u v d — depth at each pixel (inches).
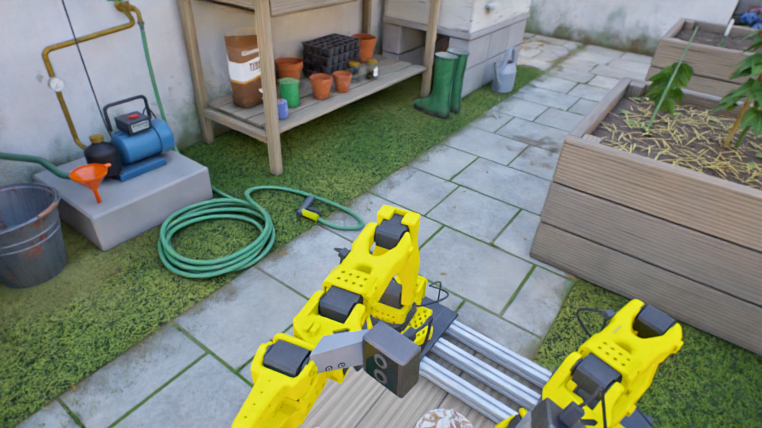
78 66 73.95
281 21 104.24
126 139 71.30
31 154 73.22
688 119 72.29
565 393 17.17
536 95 132.71
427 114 117.10
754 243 52.34
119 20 76.35
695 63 108.30
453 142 104.26
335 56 104.78
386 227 21.24
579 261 66.59
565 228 65.57
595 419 16.35
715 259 55.56
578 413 14.15
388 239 20.99
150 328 56.73
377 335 13.91
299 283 64.43
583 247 65.23
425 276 66.88
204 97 92.55
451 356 27.75
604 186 59.59
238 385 50.81
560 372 17.59
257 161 92.72
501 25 130.26
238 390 50.31
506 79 130.57
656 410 50.76
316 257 69.18
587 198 61.66
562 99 131.00
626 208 59.33
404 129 108.85
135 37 79.48
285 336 14.68
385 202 82.49
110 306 59.17
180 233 72.43
